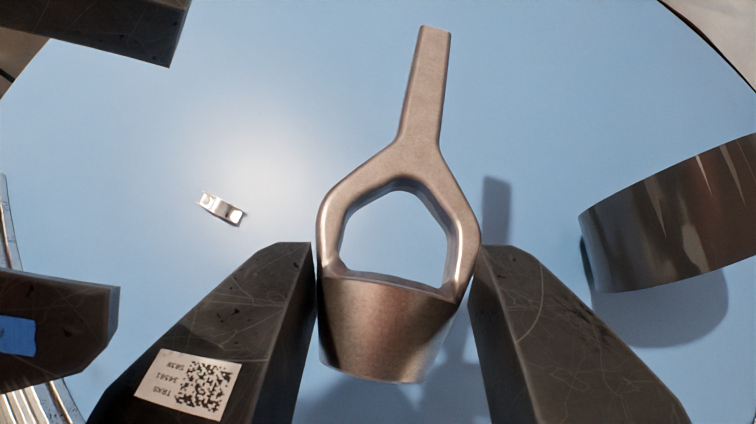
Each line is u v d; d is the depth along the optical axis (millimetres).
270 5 298
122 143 263
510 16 272
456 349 196
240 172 242
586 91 243
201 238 229
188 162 249
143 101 276
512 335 61
